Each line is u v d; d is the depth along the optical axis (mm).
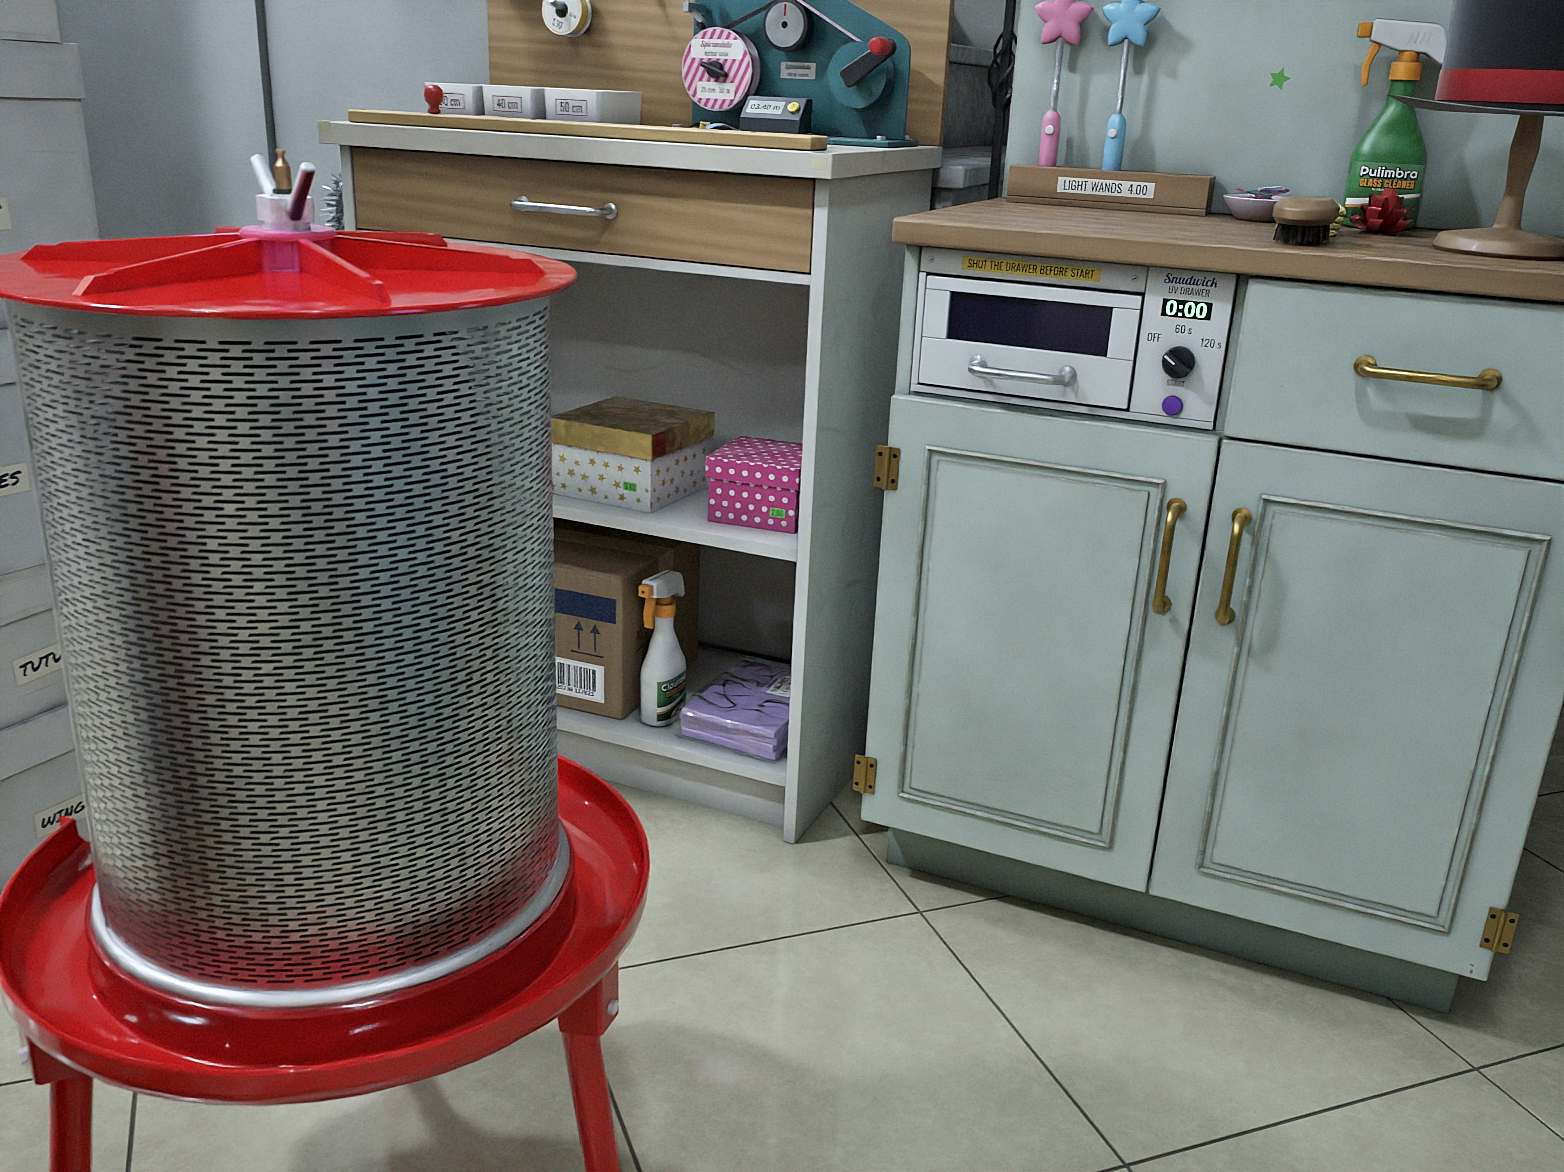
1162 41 1656
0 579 1547
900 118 1753
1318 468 1365
